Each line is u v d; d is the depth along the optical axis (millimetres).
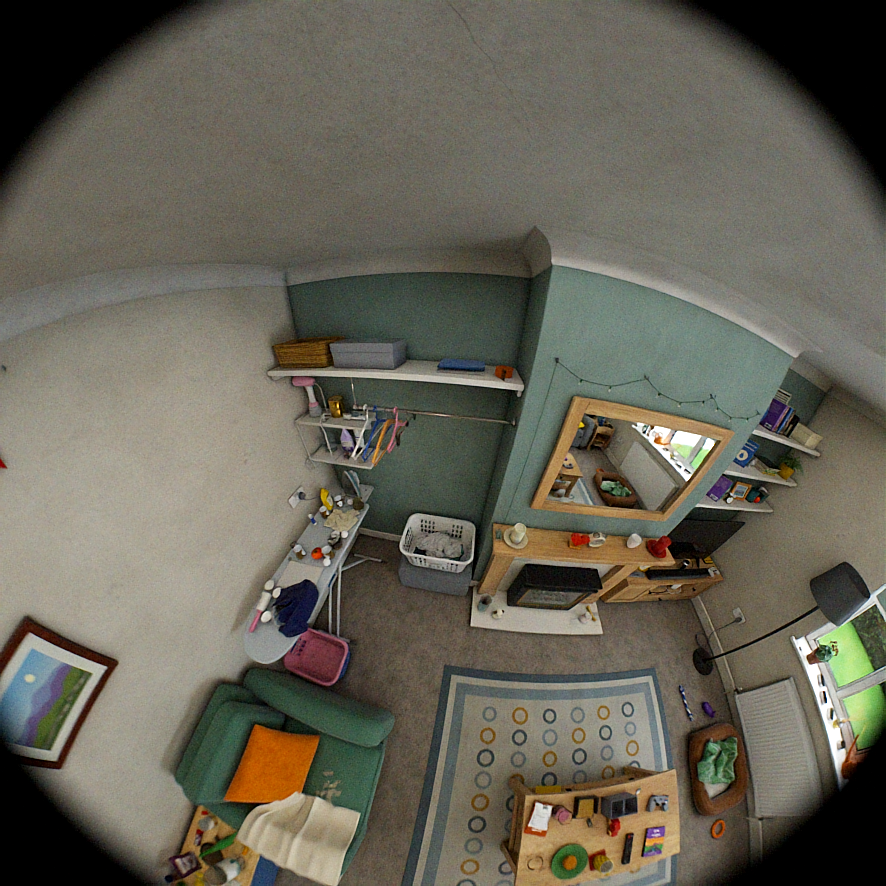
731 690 736
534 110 110
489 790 700
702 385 633
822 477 576
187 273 480
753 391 562
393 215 447
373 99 103
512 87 84
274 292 923
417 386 1247
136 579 436
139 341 415
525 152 188
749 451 887
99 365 309
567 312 630
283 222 391
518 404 954
